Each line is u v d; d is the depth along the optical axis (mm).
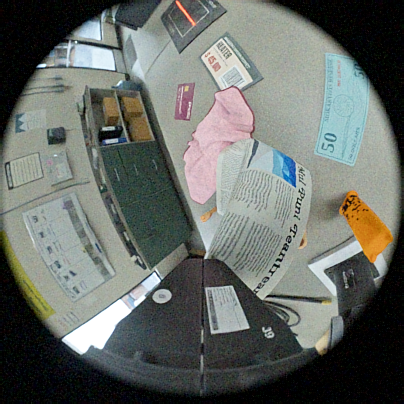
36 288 515
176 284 59
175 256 1922
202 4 109
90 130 1049
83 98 981
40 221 729
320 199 150
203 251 1966
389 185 69
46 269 668
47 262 693
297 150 153
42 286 574
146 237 1321
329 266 147
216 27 131
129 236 1199
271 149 128
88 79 1140
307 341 219
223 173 217
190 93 224
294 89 122
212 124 179
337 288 110
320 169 139
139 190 1358
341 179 122
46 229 765
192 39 164
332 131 111
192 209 347
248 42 122
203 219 253
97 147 1044
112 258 1245
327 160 129
